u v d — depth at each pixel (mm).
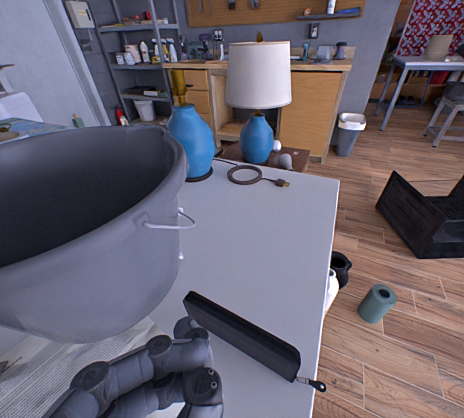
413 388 824
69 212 424
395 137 2740
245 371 294
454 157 2270
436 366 876
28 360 312
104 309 255
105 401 92
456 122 3097
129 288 263
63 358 313
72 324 246
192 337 122
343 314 1048
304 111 1978
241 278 406
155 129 386
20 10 2123
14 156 347
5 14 2040
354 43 2006
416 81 3637
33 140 360
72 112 2746
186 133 579
